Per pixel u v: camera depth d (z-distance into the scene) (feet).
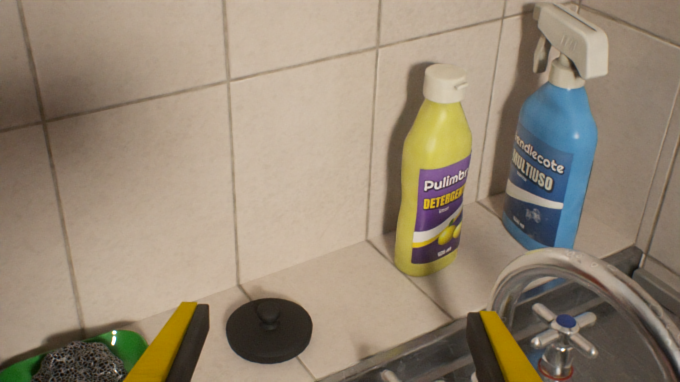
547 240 2.798
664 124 2.699
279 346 2.386
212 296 2.641
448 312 2.606
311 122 2.526
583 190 2.707
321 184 2.673
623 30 2.737
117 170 2.244
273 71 2.364
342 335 2.503
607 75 2.842
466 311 2.611
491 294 2.088
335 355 2.431
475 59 2.777
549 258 1.867
